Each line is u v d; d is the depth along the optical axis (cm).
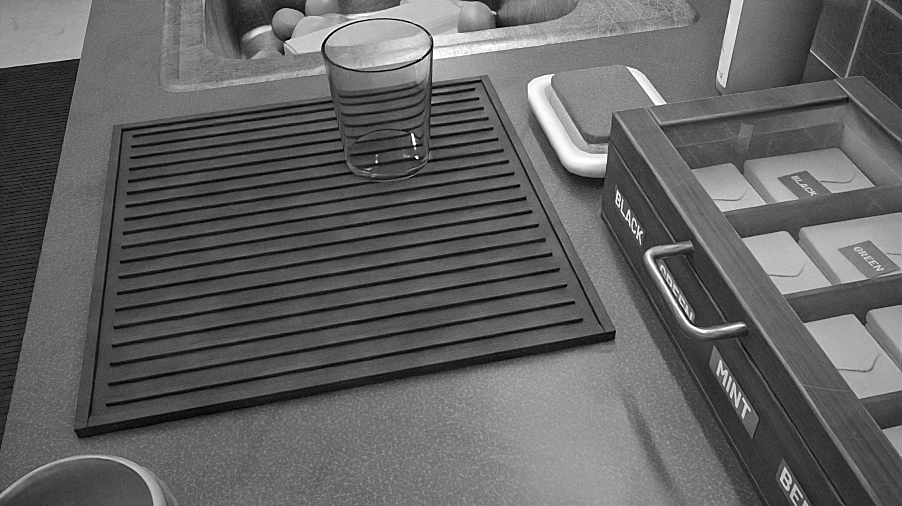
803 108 53.7
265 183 61.5
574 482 43.4
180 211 59.6
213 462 44.8
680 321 41.0
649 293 52.2
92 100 72.0
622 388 47.8
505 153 63.9
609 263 55.4
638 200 51.5
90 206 61.3
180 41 78.9
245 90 72.6
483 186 61.0
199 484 43.8
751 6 63.4
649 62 74.3
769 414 39.8
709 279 43.8
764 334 39.3
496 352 49.0
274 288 53.7
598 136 60.3
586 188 61.3
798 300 45.0
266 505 42.8
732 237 44.3
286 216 59.0
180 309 52.6
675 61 74.3
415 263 55.1
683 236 46.0
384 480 43.7
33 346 51.3
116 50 78.4
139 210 59.9
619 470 43.8
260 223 58.1
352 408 47.2
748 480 43.2
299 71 74.0
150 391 47.5
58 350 51.0
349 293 53.2
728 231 44.6
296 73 73.9
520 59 75.3
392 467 44.3
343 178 62.1
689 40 77.0
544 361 49.4
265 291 53.6
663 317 50.6
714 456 44.3
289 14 111.8
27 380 49.3
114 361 49.2
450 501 42.7
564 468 44.0
